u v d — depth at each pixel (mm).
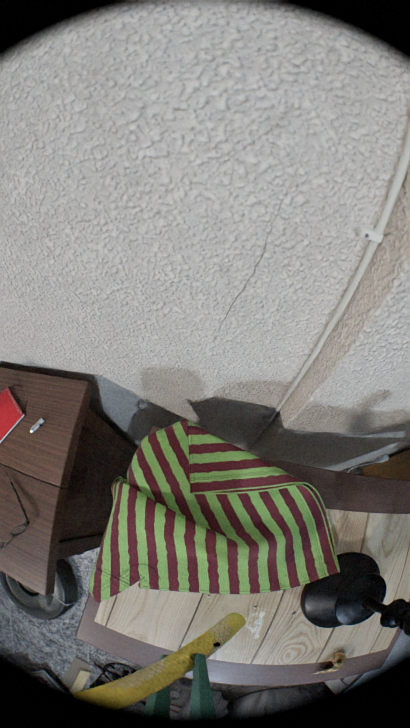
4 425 324
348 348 203
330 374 239
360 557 229
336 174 117
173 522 275
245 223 163
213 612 217
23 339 332
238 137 110
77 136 107
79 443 448
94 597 219
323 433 406
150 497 309
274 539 261
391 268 135
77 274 217
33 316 280
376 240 141
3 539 228
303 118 91
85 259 201
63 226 171
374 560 224
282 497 306
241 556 249
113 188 144
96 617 200
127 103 91
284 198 141
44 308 265
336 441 451
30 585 194
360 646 138
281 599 223
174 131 109
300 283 202
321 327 245
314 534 272
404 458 690
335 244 163
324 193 131
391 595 187
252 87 80
